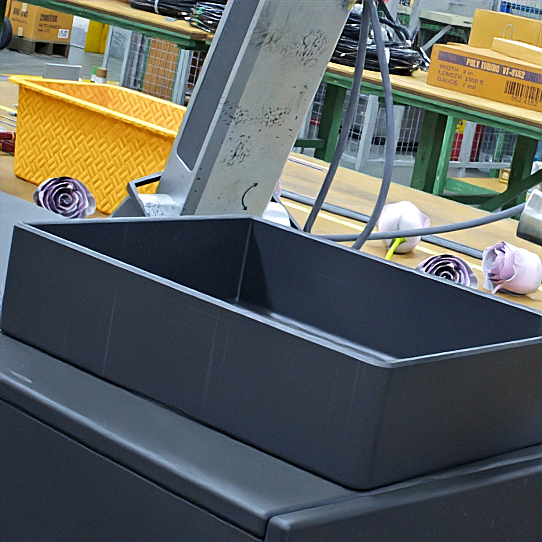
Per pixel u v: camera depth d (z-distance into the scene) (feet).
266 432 1.335
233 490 1.234
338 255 1.732
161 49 30.273
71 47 41.120
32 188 5.891
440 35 27.588
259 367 1.339
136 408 1.386
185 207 2.672
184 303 1.385
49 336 1.482
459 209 7.499
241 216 1.787
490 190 24.173
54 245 1.477
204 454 1.304
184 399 1.387
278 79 2.609
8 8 37.648
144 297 1.412
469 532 1.388
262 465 1.307
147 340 1.411
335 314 1.735
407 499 1.303
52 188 5.211
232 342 1.355
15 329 1.509
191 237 1.723
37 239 1.490
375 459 1.288
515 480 1.427
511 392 1.448
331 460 1.297
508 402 1.448
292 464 1.326
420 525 1.325
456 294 1.648
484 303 1.629
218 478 1.254
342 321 1.730
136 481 1.285
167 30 15.372
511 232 7.135
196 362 1.378
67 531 1.340
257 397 1.340
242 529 1.218
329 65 14.450
